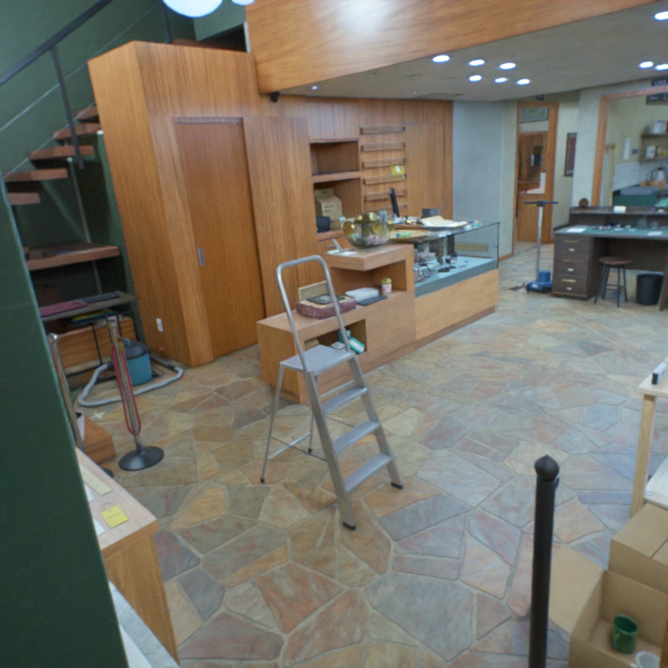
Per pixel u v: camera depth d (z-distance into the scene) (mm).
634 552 1976
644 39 3776
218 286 4992
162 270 4799
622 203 7995
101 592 113
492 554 2411
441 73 4544
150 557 1392
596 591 1933
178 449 3512
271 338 4013
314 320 4031
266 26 4580
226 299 5081
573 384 4026
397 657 1959
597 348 4683
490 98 7294
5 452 95
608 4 2785
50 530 103
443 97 6586
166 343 5174
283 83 4622
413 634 2045
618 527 2527
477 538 2515
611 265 6209
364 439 3459
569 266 6045
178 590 2343
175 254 4592
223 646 2057
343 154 6174
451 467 3086
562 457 3109
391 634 2052
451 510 2721
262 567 2435
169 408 4131
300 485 3021
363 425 2831
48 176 4730
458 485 2917
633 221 5939
